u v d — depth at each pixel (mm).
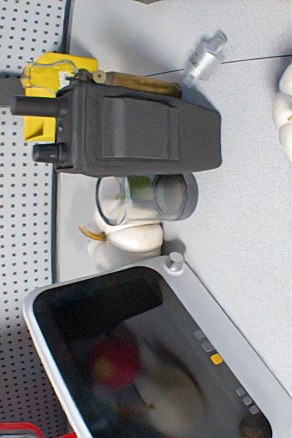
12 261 674
